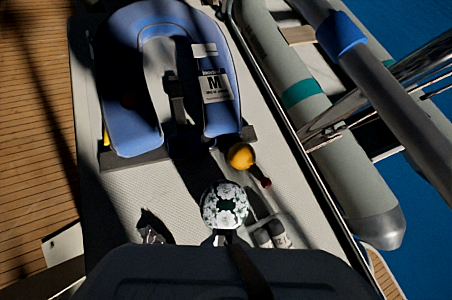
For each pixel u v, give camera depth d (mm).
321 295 103
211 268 118
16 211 990
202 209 252
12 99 1239
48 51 1441
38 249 940
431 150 149
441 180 147
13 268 896
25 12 1566
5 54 1370
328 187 1192
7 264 898
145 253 130
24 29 1491
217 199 254
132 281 107
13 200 1008
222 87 366
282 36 1500
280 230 300
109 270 111
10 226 960
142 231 291
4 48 1390
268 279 111
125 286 103
